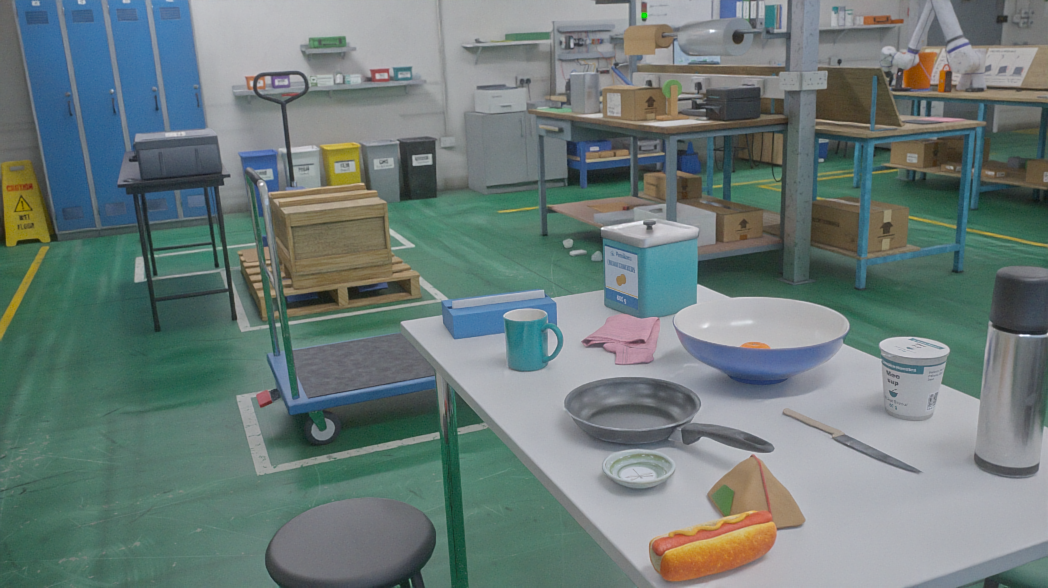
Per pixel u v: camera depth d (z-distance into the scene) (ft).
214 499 9.063
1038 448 3.767
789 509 3.483
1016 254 16.981
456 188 27.613
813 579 3.160
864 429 4.312
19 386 12.501
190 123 22.972
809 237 15.608
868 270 16.358
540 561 7.721
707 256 15.634
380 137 26.362
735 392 4.827
